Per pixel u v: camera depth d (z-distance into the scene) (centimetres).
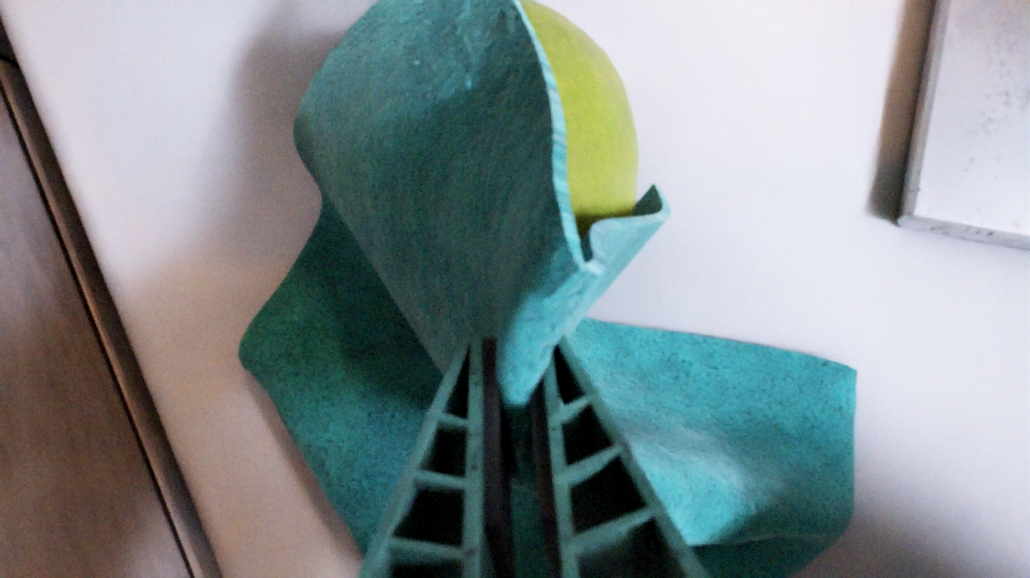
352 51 14.9
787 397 17.2
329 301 19.4
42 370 23.4
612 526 7.7
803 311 18.1
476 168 11.8
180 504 26.6
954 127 17.3
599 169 14.1
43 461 21.6
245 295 20.1
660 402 17.1
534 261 9.1
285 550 19.0
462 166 12.1
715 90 19.1
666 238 18.8
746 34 19.2
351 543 18.8
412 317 14.3
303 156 17.0
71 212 29.2
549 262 8.9
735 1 19.3
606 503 9.0
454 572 7.8
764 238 18.4
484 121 11.8
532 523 17.6
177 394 20.0
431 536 9.3
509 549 8.9
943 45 17.6
